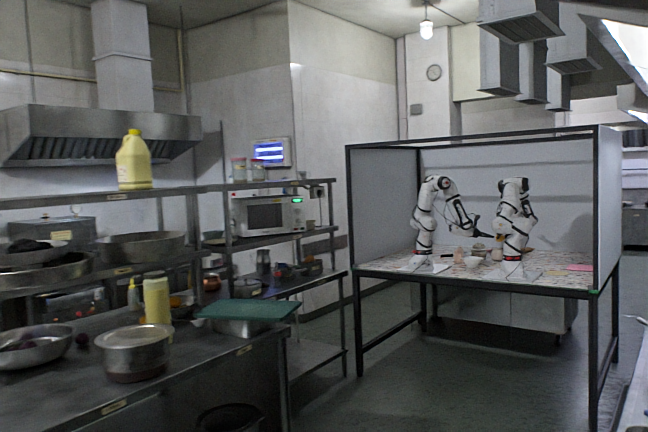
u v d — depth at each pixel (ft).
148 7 17.113
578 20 10.286
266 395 8.965
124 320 9.280
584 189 13.327
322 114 18.474
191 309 9.298
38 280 6.616
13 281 6.477
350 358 14.309
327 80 18.695
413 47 22.002
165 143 18.102
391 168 14.607
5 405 5.939
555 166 13.688
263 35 17.611
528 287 10.177
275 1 17.097
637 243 28.098
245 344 7.678
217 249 10.029
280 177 17.773
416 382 12.525
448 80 21.194
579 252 13.449
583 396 11.387
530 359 13.642
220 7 17.452
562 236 13.755
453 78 21.392
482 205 14.965
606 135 10.073
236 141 18.930
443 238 15.790
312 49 17.942
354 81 20.170
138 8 16.569
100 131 14.551
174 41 19.659
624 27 6.716
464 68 21.066
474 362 13.613
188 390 10.351
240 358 9.288
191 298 9.846
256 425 8.278
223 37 18.813
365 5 17.954
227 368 9.539
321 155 18.458
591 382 9.782
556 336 14.445
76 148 15.661
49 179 15.924
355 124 20.271
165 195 8.521
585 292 9.577
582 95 23.911
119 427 9.497
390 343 15.375
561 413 10.672
